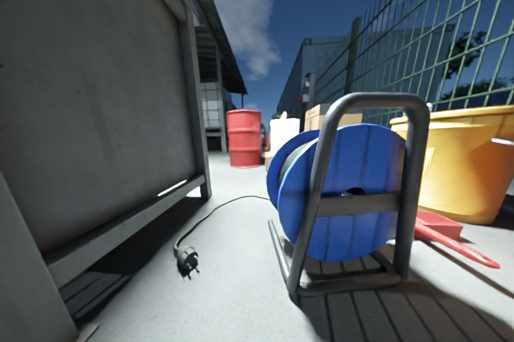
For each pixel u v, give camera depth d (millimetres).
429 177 438
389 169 220
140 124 326
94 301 234
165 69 410
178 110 471
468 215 400
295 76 3437
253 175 999
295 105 3461
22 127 167
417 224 341
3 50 156
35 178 177
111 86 265
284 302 225
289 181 207
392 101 167
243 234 387
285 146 316
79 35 220
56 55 195
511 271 265
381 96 164
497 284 243
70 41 209
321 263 293
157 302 230
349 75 1304
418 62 2603
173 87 446
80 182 220
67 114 206
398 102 169
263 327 196
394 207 224
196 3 1598
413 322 197
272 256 313
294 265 218
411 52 2578
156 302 230
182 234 394
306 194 202
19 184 165
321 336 186
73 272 186
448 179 409
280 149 317
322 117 961
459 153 388
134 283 262
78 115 218
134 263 305
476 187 383
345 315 207
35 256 152
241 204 564
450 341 178
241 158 1226
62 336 171
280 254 297
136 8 318
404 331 188
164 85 406
